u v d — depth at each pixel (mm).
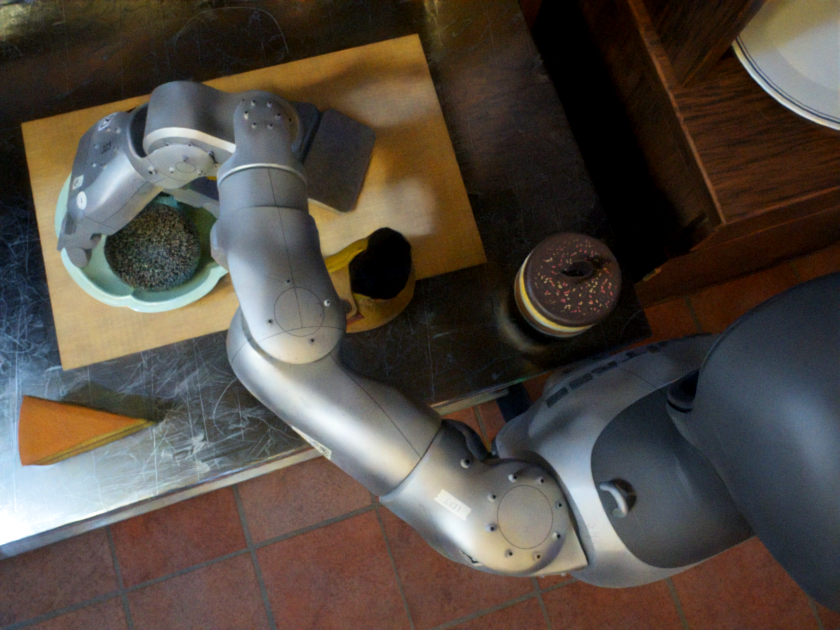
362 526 1499
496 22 730
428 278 669
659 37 775
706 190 749
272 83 703
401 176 686
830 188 746
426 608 1468
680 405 334
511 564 411
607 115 958
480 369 652
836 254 1666
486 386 649
